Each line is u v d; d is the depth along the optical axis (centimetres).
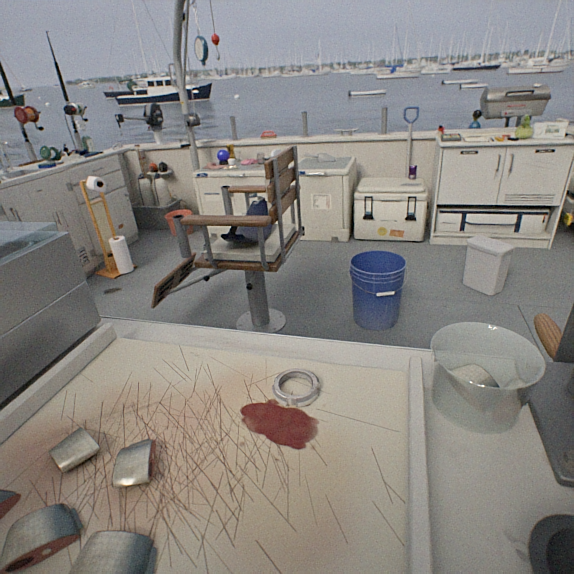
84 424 44.0
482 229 294.1
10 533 31.5
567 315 207.8
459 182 277.4
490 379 42.8
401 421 41.2
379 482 35.1
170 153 400.1
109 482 37.0
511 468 37.2
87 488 36.6
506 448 39.2
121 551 29.7
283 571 29.2
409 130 324.5
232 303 246.7
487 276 227.4
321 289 254.4
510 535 31.9
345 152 353.0
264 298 212.7
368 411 42.8
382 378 47.3
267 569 29.4
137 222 393.4
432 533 32.5
